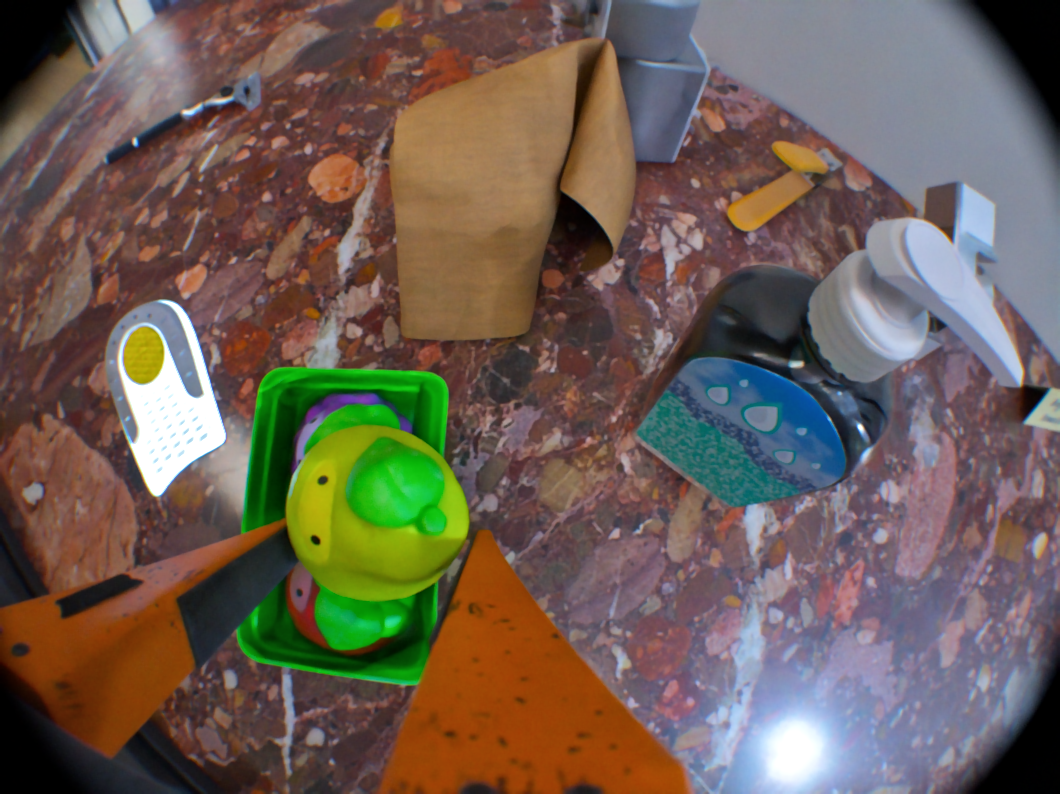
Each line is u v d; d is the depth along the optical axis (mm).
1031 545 237
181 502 227
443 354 256
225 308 259
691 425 190
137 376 234
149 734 176
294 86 314
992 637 217
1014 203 236
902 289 93
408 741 60
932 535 238
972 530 240
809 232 293
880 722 205
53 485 221
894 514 242
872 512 242
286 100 309
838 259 289
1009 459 255
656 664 217
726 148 310
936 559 234
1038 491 249
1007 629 219
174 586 97
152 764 156
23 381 238
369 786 192
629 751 57
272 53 328
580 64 212
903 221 95
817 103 306
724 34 306
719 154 307
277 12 349
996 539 238
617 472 243
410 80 315
